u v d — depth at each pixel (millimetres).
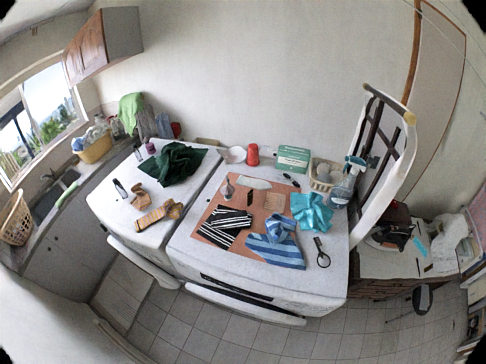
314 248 539
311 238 570
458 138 358
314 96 734
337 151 888
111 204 701
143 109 1042
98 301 990
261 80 778
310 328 933
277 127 941
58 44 449
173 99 1035
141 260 695
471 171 349
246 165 889
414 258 568
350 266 869
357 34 417
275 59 672
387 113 415
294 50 606
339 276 450
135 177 845
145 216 643
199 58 778
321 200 680
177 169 829
